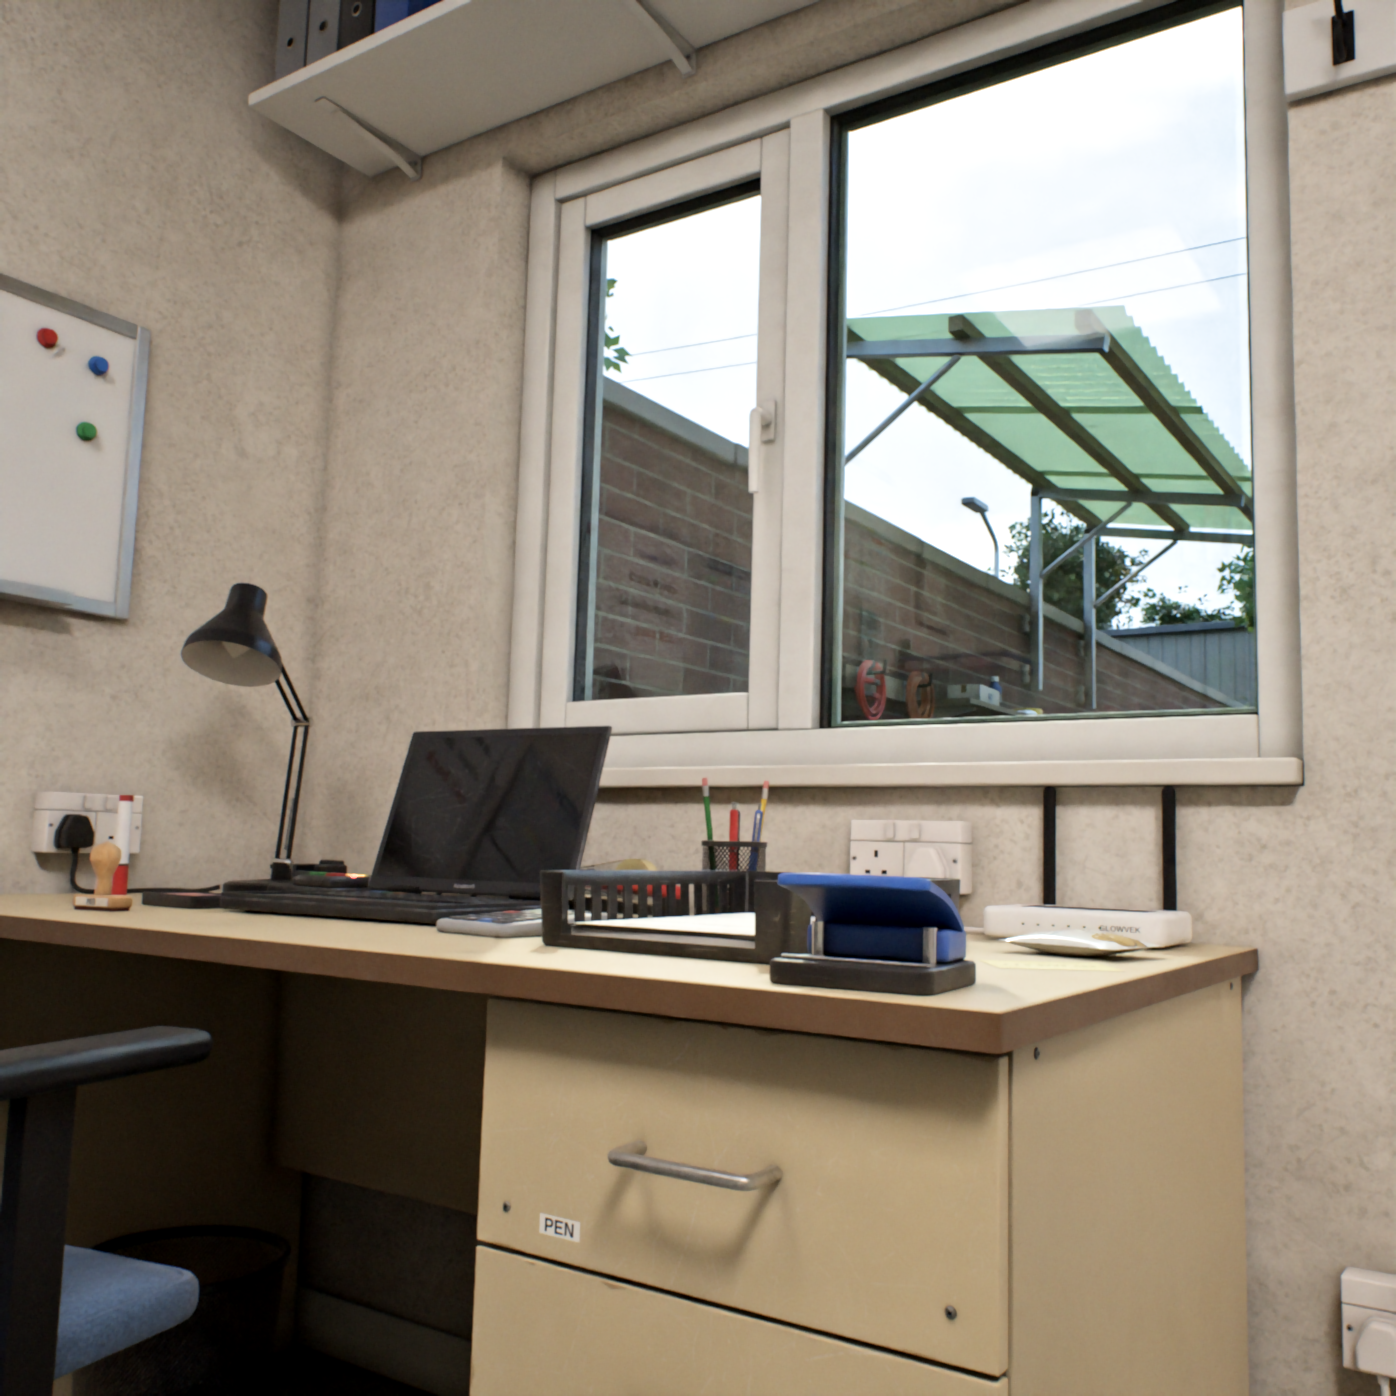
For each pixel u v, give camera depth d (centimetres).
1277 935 133.6
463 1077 182.2
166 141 204.6
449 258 216.1
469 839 162.6
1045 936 115.2
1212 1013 120.9
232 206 214.5
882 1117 79.8
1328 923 131.0
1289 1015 132.1
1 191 182.2
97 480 191.2
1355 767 131.2
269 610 217.5
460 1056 182.9
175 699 202.0
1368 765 130.5
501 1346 94.5
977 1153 76.2
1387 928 128.0
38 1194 85.4
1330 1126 128.9
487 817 162.7
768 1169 82.5
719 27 185.0
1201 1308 113.1
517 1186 95.3
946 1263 76.5
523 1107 95.8
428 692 207.6
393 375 220.8
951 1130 77.2
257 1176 201.3
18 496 181.2
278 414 220.6
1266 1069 132.8
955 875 149.8
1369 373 134.5
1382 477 132.7
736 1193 84.9
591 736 160.0
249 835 212.4
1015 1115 77.3
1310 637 134.9
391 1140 188.7
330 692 221.0
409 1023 189.2
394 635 213.6
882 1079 80.0
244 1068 200.1
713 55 188.8
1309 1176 129.5
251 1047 201.3
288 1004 204.6
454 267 215.1
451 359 213.1
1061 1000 81.8
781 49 181.9
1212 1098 119.6
